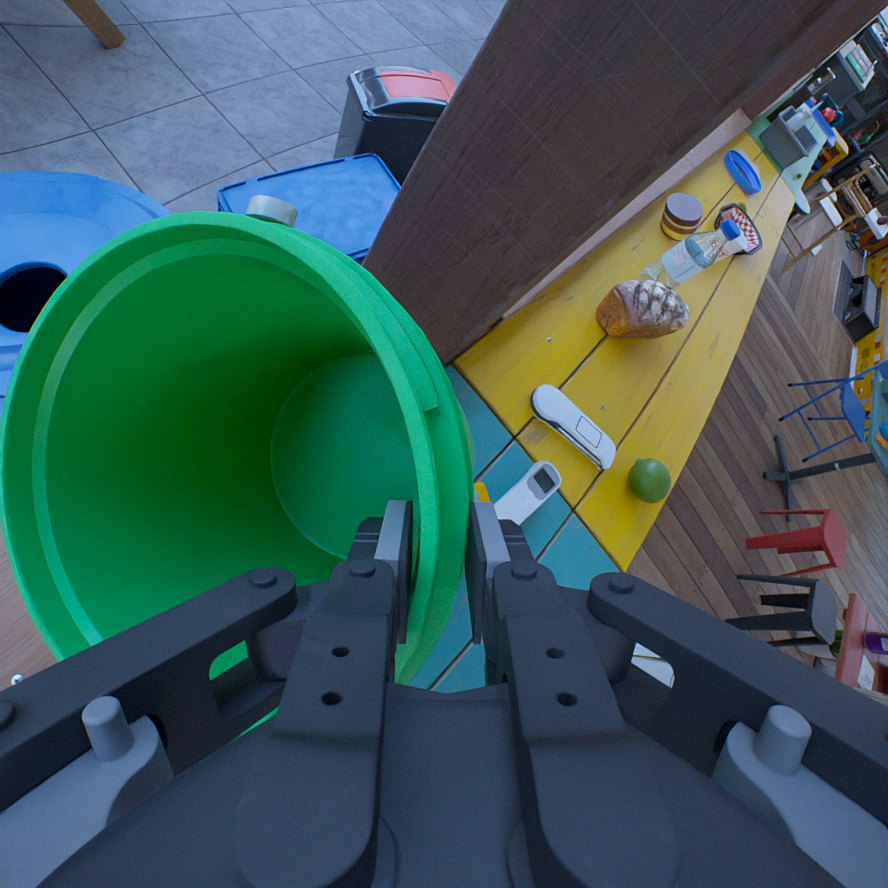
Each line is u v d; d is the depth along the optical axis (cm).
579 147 25.5
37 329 13.2
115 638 6.2
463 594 53.0
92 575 16.4
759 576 203.6
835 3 15.2
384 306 12.1
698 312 89.6
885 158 497.1
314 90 189.3
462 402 59.6
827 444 306.0
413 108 141.7
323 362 31.5
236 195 124.2
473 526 11.3
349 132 156.4
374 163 147.6
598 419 68.4
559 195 28.8
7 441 13.8
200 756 6.5
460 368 61.0
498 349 64.2
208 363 22.6
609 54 20.4
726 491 226.6
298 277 13.3
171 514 22.4
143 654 6.0
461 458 12.2
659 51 18.8
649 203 85.5
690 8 17.1
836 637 210.8
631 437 70.4
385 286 48.4
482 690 6.1
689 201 86.0
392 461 31.0
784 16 15.7
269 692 7.9
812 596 171.0
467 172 32.5
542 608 7.7
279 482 32.7
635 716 7.3
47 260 60.4
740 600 212.0
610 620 7.8
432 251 40.6
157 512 21.5
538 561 58.0
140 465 20.8
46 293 88.5
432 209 37.3
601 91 22.1
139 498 20.5
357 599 8.0
